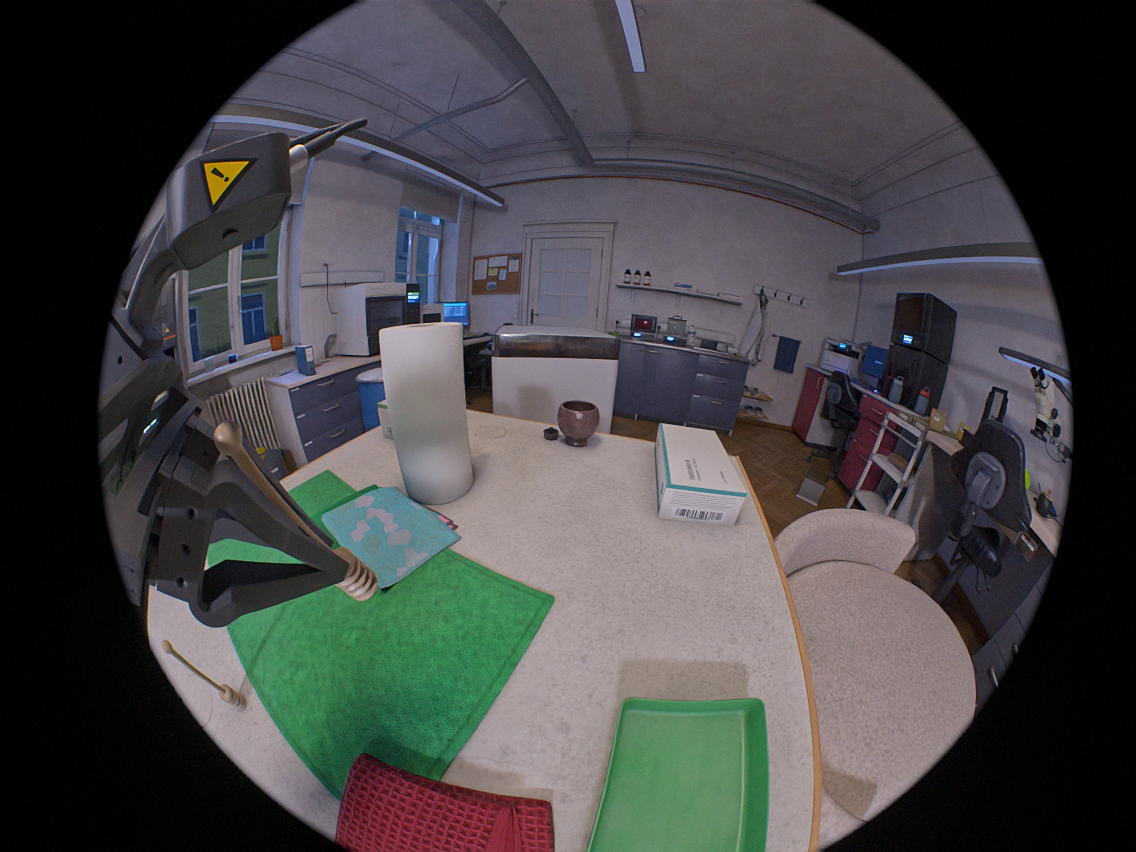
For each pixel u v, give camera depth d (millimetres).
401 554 280
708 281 2928
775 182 1924
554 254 3264
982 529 395
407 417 332
